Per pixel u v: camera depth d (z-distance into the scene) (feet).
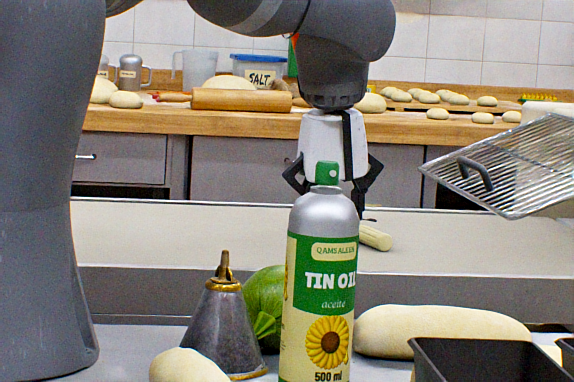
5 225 4.238
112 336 4.858
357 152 6.782
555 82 15.809
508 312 5.967
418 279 5.880
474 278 5.919
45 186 4.308
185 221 6.894
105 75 14.371
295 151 12.856
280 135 12.717
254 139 12.778
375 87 14.275
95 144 12.551
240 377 4.413
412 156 13.043
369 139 12.857
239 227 6.817
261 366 4.499
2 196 4.223
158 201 7.405
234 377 4.405
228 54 15.164
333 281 4.010
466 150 7.586
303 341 4.037
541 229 7.310
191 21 15.046
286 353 4.081
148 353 4.665
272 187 12.872
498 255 6.489
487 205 6.313
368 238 6.468
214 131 12.614
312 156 6.716
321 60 6.513
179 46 15.066
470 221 7.431
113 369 4.449
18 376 4.215
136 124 12.492
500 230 7.199
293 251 4.035
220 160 12.756
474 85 15.581
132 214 7.004
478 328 4.743
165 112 12.532
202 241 6.388
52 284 4.343
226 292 4.460
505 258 6.424
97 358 4.538
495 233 7.097
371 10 6.338
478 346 3.780
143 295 5.700
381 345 4.733
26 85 4.173
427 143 12.952
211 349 4.421
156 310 5.718
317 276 4.002
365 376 4.546
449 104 14.373
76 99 4.304
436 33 15.501
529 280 5.960
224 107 12.946
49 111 4.227
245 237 6.556
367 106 13.609
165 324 5.733
